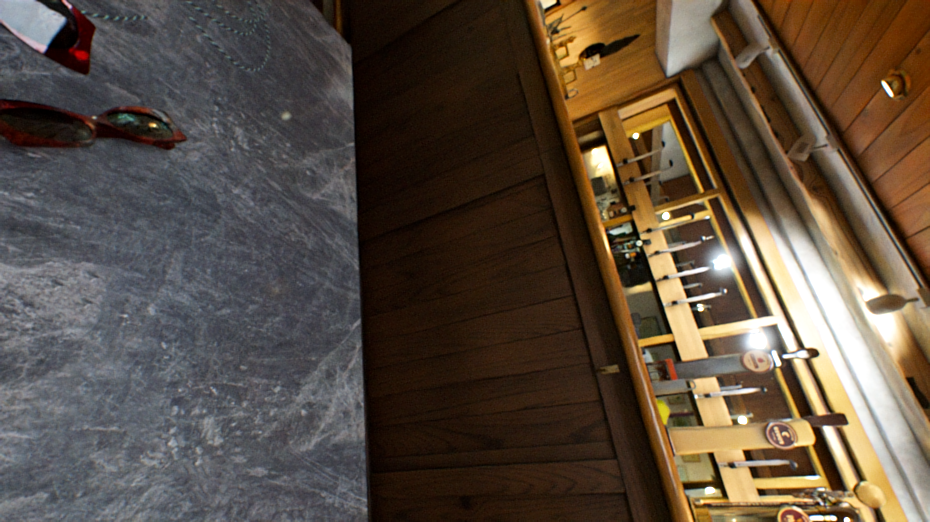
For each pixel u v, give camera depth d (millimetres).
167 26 427
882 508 1801
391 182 1657
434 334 1357
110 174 335
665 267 2538
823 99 1232
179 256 370
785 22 1305
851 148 1172
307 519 417
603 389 1042
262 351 423
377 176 1708
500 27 1594
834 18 1084
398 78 1816
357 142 1835
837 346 2059
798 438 1071
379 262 1569
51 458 257
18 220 274
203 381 358
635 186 2769
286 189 525
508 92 1485
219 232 415
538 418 1118
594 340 1085
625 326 984
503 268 1298
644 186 2739
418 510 1216
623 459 978
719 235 2651
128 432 298
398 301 1471
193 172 407
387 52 1908
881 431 1886
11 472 240
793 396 2252
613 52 1689
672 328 2428
